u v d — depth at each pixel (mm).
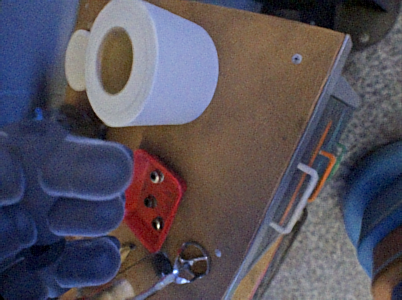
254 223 310
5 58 431
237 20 291
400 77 893
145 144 412
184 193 365
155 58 227
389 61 908
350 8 948
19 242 53
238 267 333
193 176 359
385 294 455
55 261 62
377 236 602
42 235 59
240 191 316
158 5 362
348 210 902
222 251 345
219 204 338
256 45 282
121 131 447
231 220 330
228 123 315
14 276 54
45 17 461
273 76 275
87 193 51
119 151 55
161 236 370
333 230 1105
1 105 464
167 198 389
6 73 446
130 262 486
